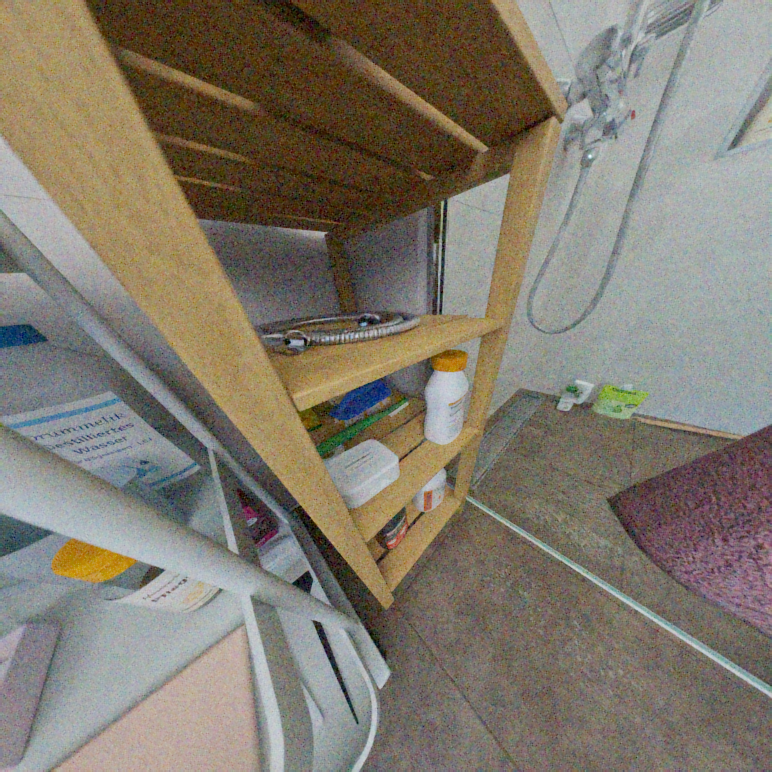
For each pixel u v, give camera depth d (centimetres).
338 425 38.9
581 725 28.0
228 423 40.0
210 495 25.8
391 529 36.8
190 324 6.1
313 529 54.7
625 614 36.6
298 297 39.8
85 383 23.5
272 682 10.0
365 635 32.6
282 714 9.3
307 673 27.7
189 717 11.5
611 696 29.7
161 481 24.4
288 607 16.6
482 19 9.0
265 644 11.8
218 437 39.8
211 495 25.8
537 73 11.8
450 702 30.3
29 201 20.2
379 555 41.5
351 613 35.0
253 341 7.4
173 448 24.4
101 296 24.9
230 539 16.1
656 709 28.5
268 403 8.6
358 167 18.7
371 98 12.1
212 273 6.0
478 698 30.4
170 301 5.7
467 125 14.9
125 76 9.8
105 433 20.1
